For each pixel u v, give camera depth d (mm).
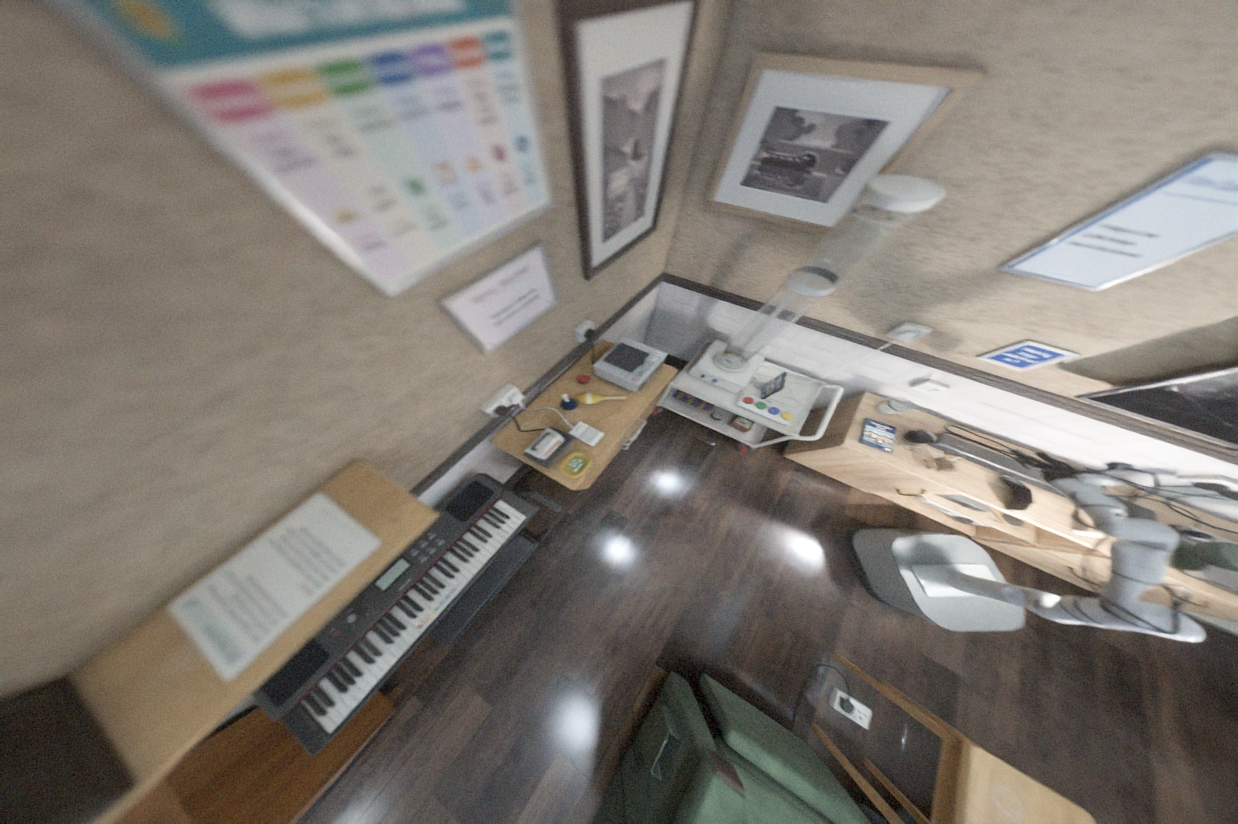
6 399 257
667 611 1458
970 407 1288
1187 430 868
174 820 714
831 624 1424
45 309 244
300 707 785
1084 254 723
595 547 1615
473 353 717
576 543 1627
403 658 854
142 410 328
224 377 366
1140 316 776
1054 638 1387
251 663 452
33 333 247
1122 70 515
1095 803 1124
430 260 472
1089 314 823
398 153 354
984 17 533
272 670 455
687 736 959
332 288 396
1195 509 1193
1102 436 1114
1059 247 734
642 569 1557
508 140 447
